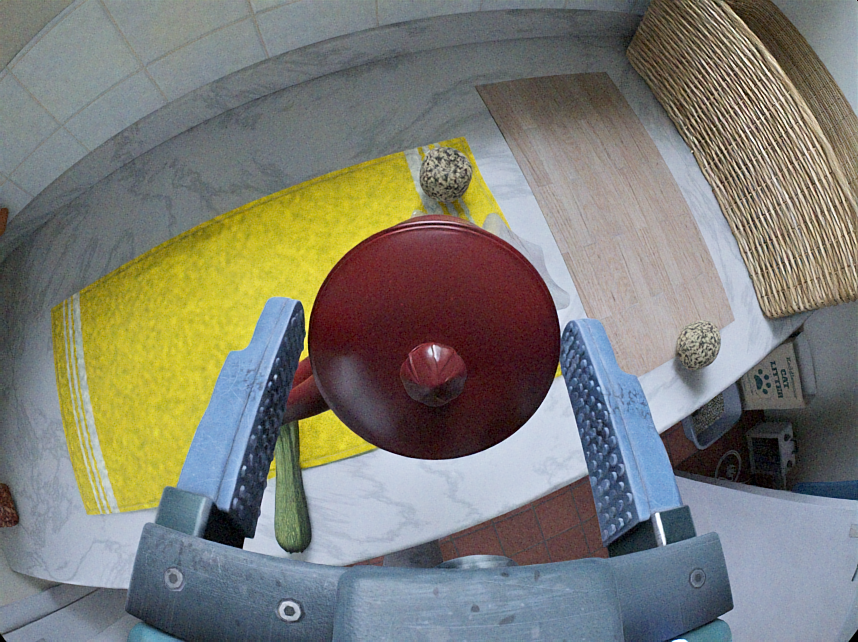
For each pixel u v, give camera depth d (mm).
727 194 442
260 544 361
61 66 219
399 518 376
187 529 58
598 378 105
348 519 373
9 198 316
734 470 1253
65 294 397
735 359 427
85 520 339
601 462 95
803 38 300
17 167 286
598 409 101
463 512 381
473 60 490
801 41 310
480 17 443
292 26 374
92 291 397
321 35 408
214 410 85
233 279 410
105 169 417
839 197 235
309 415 151
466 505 382
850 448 760
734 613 785
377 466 386
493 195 447
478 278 120
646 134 481
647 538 70
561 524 1227
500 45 500
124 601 613
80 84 266
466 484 387
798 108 243
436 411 129
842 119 313
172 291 404
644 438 88
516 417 134
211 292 406
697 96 411
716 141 418
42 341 381
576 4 449
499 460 393
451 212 436
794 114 254
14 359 370
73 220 418
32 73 189
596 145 469
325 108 462
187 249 414
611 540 81
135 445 366
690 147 481
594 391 105
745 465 1286
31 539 308
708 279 442
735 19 257
